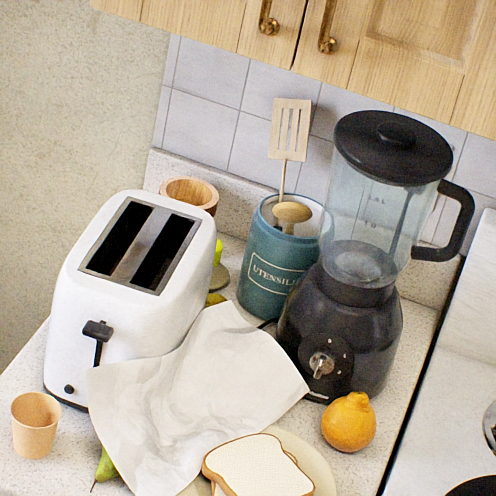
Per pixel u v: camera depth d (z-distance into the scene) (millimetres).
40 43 1770
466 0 1186
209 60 1680
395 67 1245
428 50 1230
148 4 1303
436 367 1653
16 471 1344
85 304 1352
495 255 1616
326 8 1186
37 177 1905
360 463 1464
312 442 1479
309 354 1494
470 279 1638
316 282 1500
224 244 1791
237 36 1288
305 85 1650
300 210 1468
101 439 1333
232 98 1700
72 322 1368
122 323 1350
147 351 1368
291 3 1246
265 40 1279
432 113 1258
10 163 1909
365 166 1339
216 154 1758
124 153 1823
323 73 1276
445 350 1688
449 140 1620
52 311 1389
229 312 1549
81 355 1389
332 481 1404
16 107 1847
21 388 1457
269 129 1706
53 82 1799
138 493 1321
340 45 1252
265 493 1342
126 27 1707
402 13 1212
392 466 1484
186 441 1403
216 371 1483
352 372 1499
